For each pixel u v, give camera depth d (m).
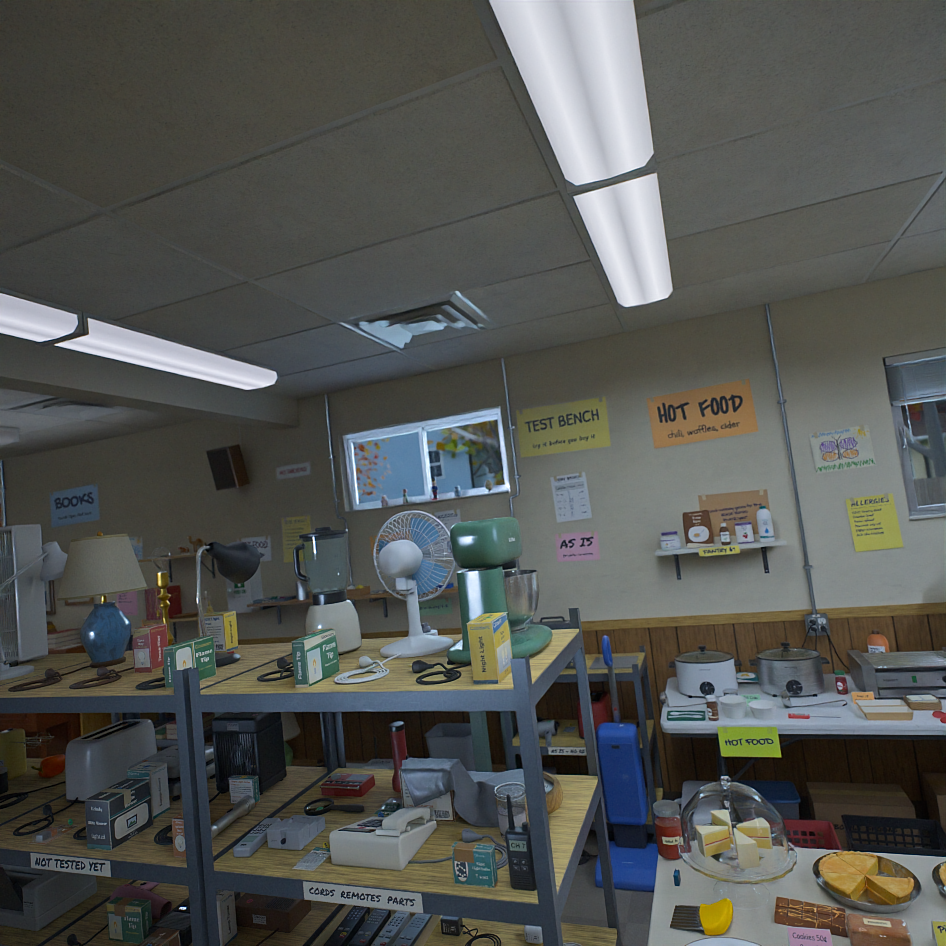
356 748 4.205
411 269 2.427
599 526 3.703
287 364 3.535
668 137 1.735
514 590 1.631
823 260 2.851
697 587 3.504
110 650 2.098
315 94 1.411
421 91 1.449
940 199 2.342
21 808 2.036
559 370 3.820
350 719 4.229
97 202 1.735
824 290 3.301
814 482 3.322
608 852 1.750
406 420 4.167
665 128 1.691
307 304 2.665
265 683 1.570
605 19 1.176
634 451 3.649
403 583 1.733
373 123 1.533
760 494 3.409
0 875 2.053
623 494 3.662
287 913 1.894
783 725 2.639
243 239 2.037
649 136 1.613
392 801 1.744
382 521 4.202
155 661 1.909
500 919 1.257
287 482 4.476
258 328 2.893
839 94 1.629
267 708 1.468
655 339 3.631
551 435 3.820
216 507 4.687
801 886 1.563
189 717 1.561
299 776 2.037
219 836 1.676
